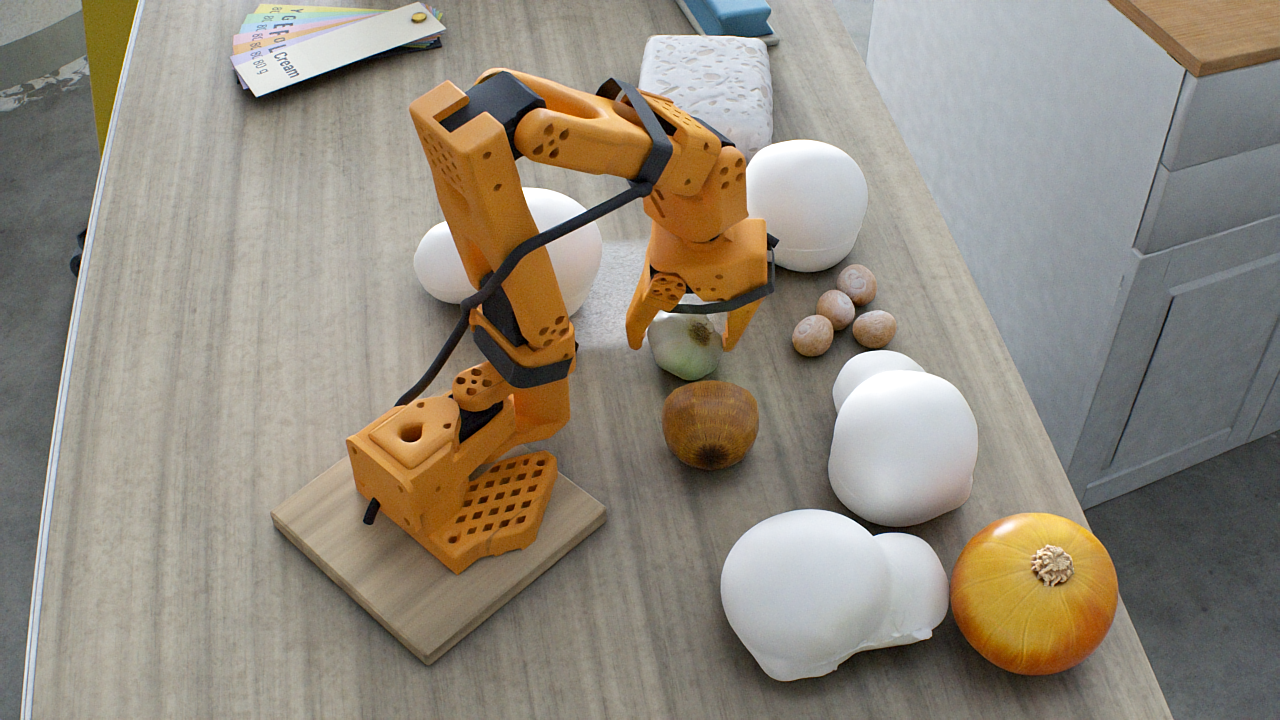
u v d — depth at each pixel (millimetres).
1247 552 1870
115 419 815
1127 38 1440
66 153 2444
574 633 723
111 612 717
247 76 1048
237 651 705
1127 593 1820
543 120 604
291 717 679
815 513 695
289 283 904
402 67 1081
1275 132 1477
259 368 849
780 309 898
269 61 1063
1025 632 669
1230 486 1955
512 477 756
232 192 969
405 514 706
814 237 888
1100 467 1859
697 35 1031
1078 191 1617
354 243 933
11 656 1687
